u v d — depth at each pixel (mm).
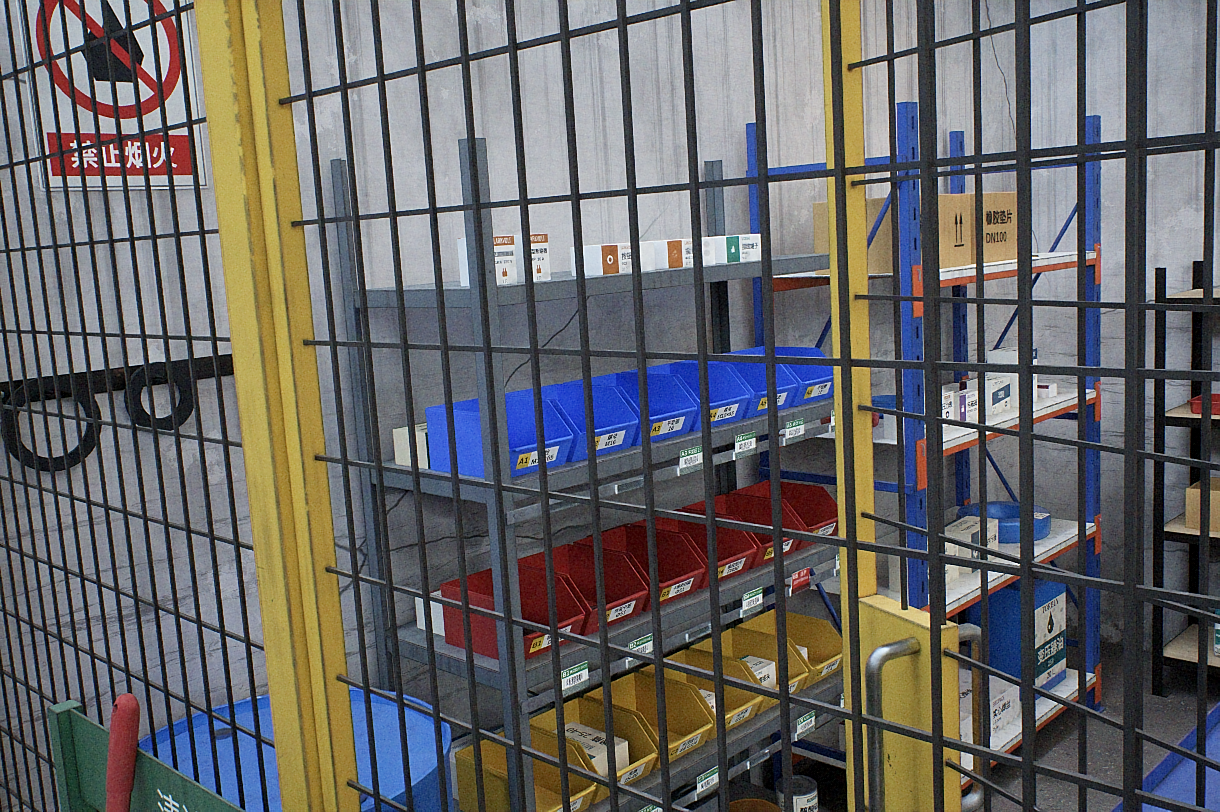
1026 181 538
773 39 3384
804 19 3487
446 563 2634
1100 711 4007
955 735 992
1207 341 724
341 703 1047
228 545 2249
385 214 889
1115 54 4297
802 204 3535
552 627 818
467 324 2637
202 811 1128
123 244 2070
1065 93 4444
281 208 975
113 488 2083
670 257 2494
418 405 2553
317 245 2350
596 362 2941
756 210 3253
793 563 2801
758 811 2975
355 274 2378
